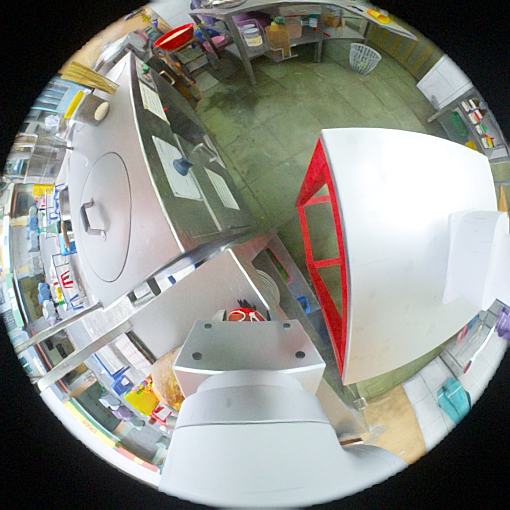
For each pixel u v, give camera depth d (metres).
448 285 0.117
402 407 0.612
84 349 0.134
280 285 0.522
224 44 0.606
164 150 0.279
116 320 1.420
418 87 0.463
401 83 0.526
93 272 0.283
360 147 0.126
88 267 0.287
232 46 0.505
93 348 0.154
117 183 0.223
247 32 0.339
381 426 0.566
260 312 0.209
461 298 0.114
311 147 0.817
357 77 0.632
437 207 0.115
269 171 0.882
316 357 0.081
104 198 0.236
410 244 0.130
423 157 0.109
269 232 0.596
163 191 0.224
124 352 0.288
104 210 0.240
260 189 0.906
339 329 0.277
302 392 0.053
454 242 0.108
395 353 0.149
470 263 0.075
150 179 0.209
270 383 0.060
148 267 0.233
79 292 1.655
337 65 0.635
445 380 0.430
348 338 0.163
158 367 0.190
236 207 0.581
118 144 0.214
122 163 0.216
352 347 0.158
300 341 0.100
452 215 0.105
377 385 0.970
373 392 0.990
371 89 0.636
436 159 0.103
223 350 0.089
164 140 0.298
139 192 0.216
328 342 0.526
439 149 0.098
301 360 0.080
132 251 0.236
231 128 0.872
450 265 0.114
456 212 0.104
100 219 0.247
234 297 0.212
